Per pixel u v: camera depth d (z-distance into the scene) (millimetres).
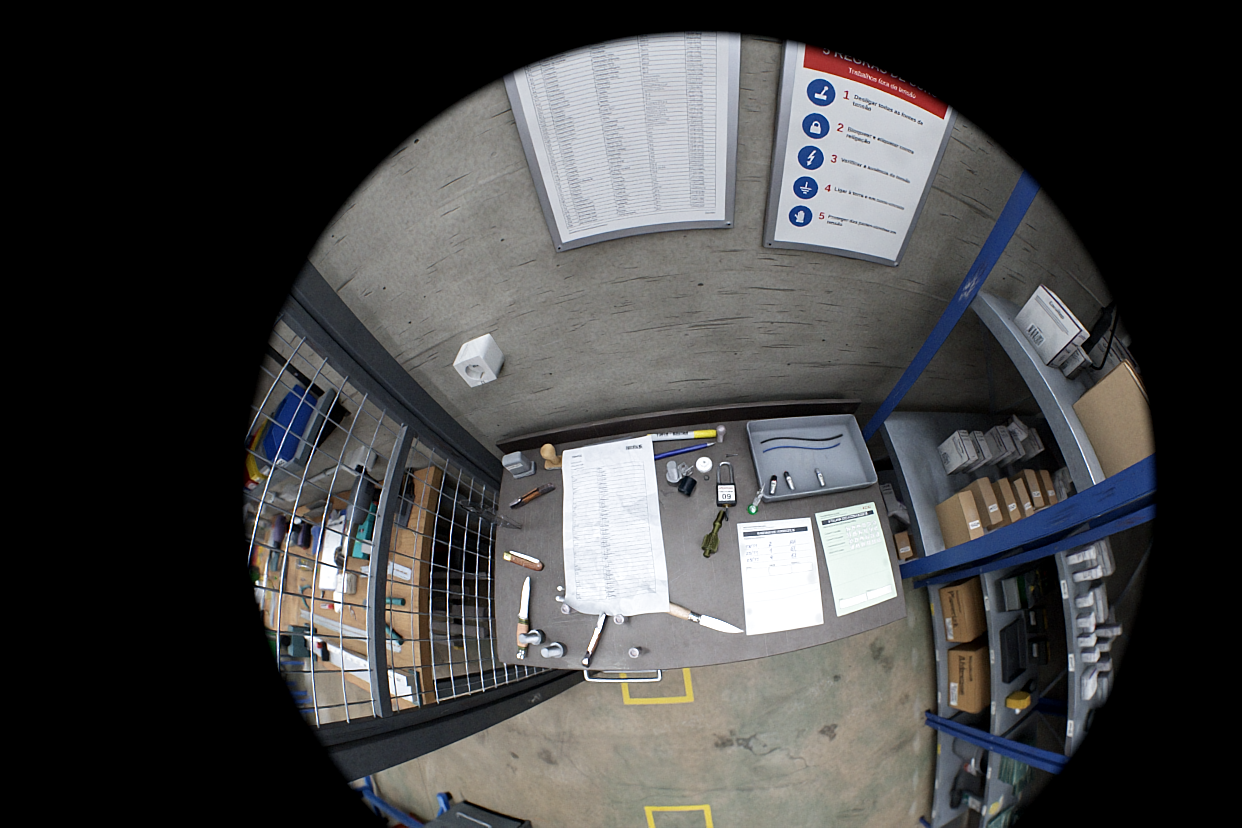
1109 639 278
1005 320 238
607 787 1000
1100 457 149
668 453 629
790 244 314
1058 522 198
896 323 454
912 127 113
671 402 661
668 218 271
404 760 176
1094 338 152
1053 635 635
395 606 514
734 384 626
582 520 588
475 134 103
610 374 549
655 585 534
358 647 447
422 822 632
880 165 176
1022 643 687
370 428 463
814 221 274
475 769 945
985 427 638
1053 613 664
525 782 961
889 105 97
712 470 624
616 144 166
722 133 166
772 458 629
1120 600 304
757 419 668
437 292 272
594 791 983
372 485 474
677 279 375
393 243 166
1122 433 110
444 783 848
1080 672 313
